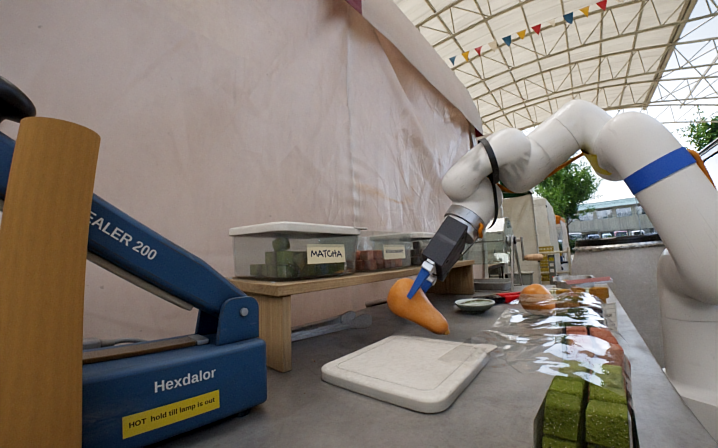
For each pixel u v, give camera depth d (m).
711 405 0.288
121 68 0.477
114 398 0.174
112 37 0.466
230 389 0.241
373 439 0.216
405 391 0.272
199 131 0.597
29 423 0.116
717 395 0.298
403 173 1.312
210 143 0.620
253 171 0.694
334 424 0.240
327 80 0.954
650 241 1.126
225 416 0.233
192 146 0.584
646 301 1.065
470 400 0.269
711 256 0.266
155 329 0.488
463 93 2.079
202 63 0.602
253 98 0.721
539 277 5.326
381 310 0.764
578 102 0.451
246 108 0.701
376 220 1.061
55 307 0.133
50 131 0.141
